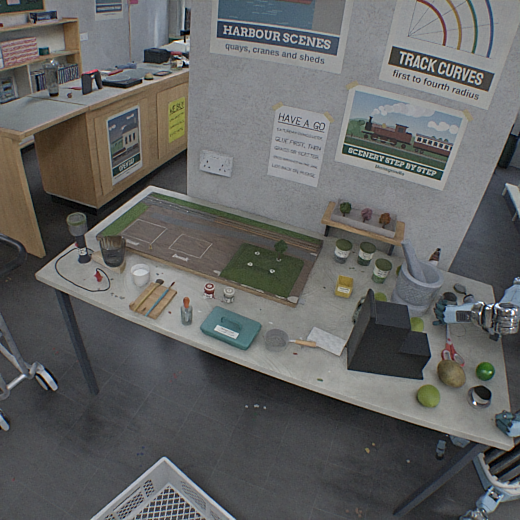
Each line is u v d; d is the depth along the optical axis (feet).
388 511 4.742
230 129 4.989
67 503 4.405
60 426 5.269
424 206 4.609
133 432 5.387
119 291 4.065
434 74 3.729
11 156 6.734
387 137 4.310
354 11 3.667
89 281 4.132
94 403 5.673
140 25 17.011
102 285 4.107
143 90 9.474
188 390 6.094
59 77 12.886
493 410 3.245
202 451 5.288
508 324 2.818
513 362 7.093
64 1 12.446
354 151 4.555
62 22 11.922
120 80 9.116
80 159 8.795
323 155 4.737
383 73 3.926
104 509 3.769
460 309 3.173
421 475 5.186
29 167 11.703
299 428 5.738
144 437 5.348
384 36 3.706
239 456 5.286
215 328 3.691
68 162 8.998
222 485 4.912
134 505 4.309
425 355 3.268
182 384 6.172
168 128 11.456
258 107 4.682
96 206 9.490
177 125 11.897
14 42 10.733
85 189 9.298
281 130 4.743
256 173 5.225
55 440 5.080
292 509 4.720
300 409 6.013
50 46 12.664
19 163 6.843
